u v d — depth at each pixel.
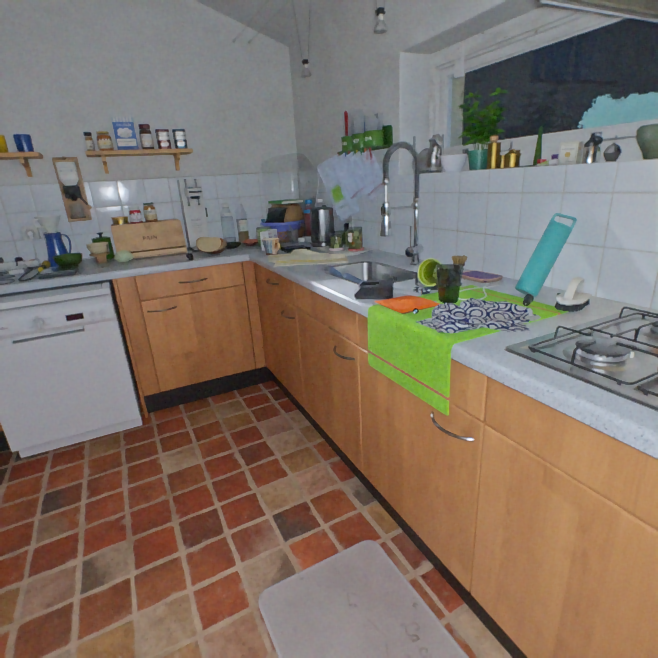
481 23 1.557
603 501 0.760
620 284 1.210
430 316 1.185
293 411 2.485
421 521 1.360
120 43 2.422
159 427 2.399
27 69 2.275
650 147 1.099
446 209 1.783
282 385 2.692
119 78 2.466
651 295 1.143
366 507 1.729
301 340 2.046
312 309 1.836
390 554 1.506
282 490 1.851
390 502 1.533
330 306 1.659
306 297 1.871
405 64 1.883
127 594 1.416
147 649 1.242
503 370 0.868
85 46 2.356
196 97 2.672
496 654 1.176
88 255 2.644
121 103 2.505
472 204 1.648
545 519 0.891
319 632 1.254
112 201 2.619
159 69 2.541
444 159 1.773
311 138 2.802
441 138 1.841
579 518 0.814
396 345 1.204
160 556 1.555
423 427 1.238
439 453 1.192
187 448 2.190
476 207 1.633
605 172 1.185
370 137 2.018
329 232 2.534
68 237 2.424
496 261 1.598
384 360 1.281
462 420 1.071
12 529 1.723
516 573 1.005
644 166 1.097
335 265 1.976
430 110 1.983
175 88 2.606
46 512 1.805
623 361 0.839
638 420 0.661
